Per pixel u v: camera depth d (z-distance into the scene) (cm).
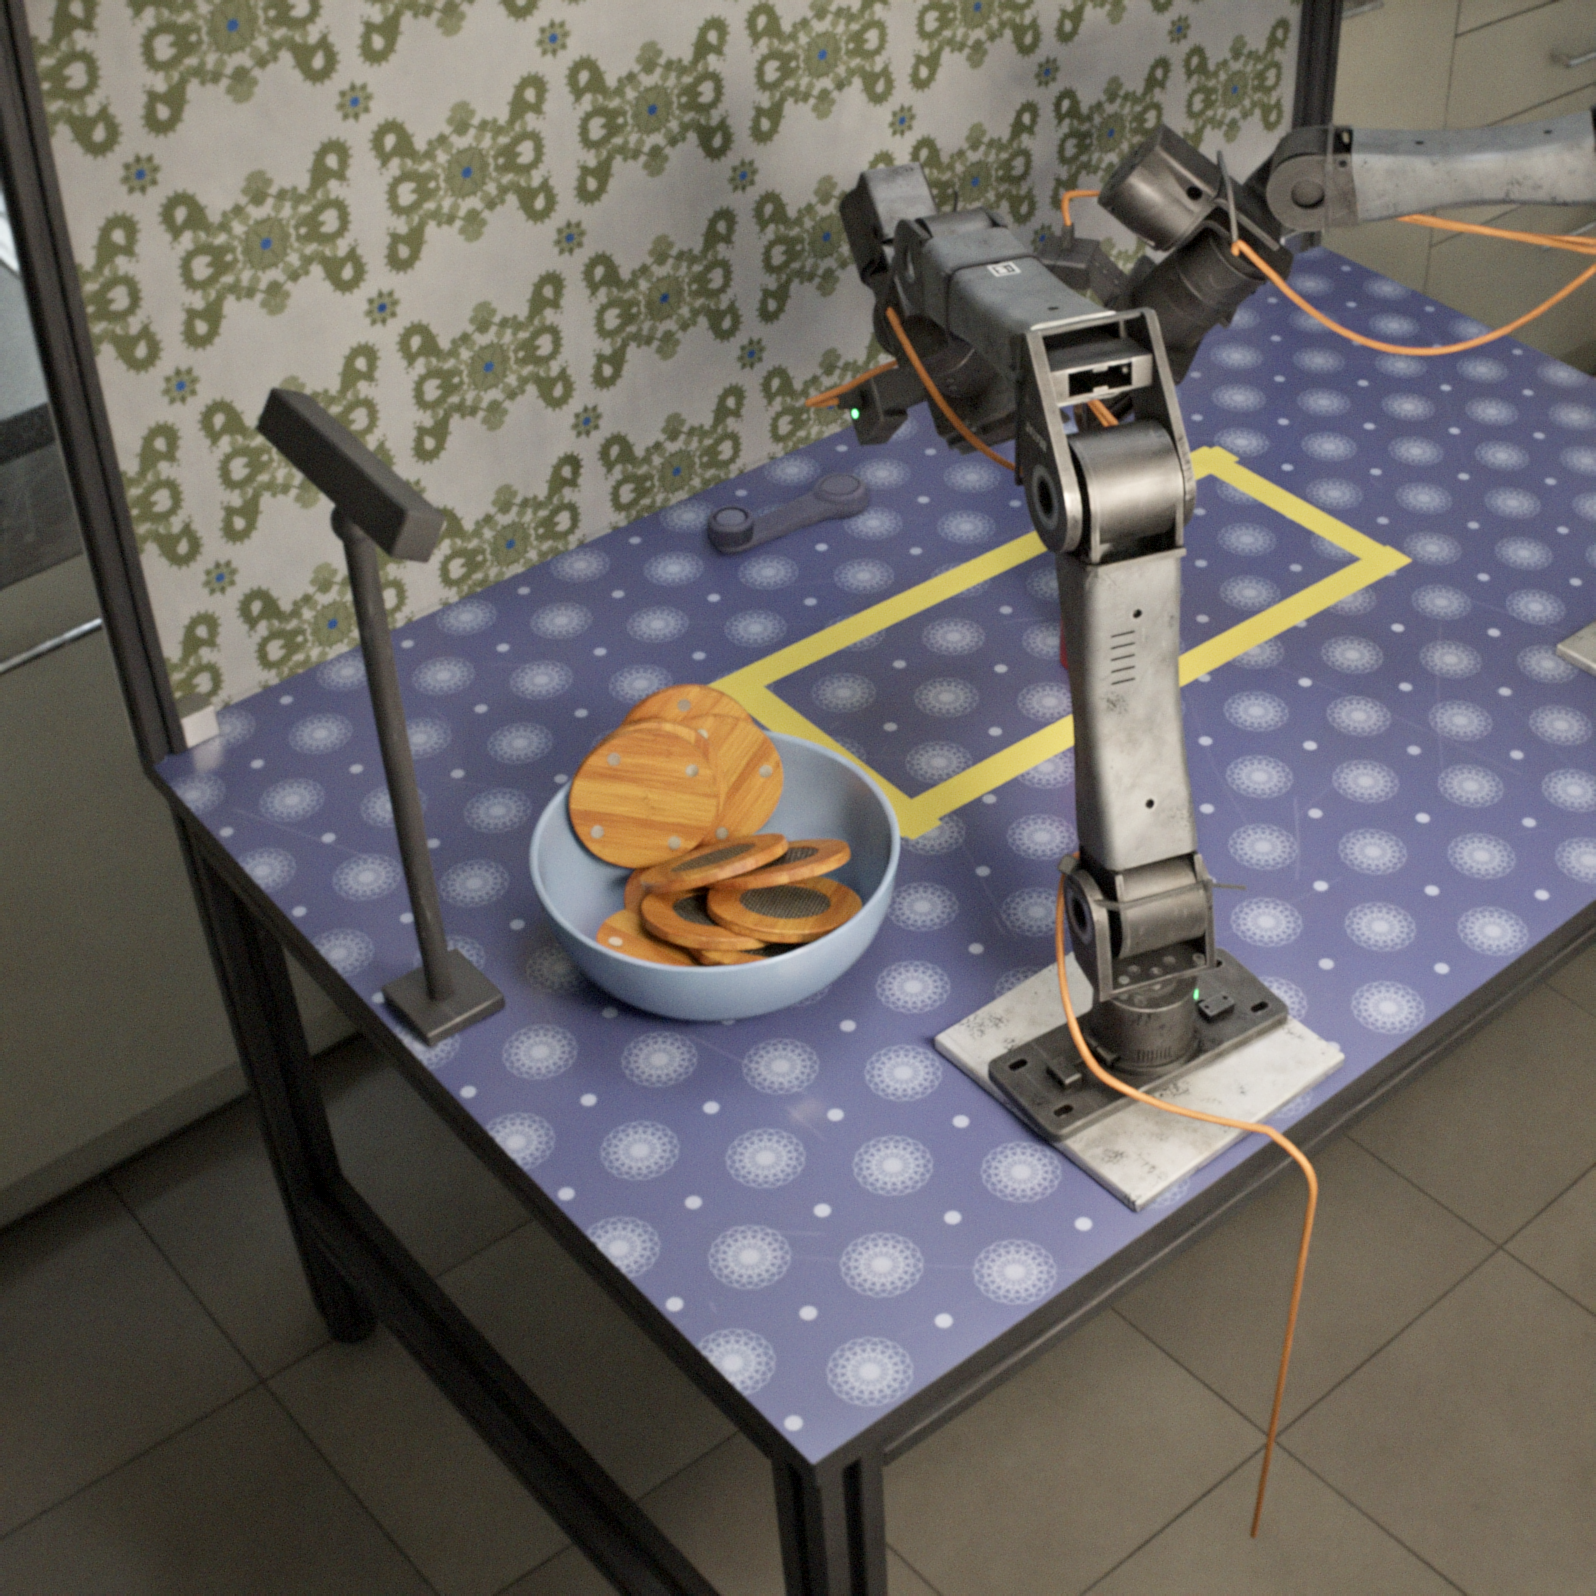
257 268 159.1
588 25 168.3
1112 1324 218.7
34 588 182.5
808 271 196.2
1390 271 296.8
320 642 179.4
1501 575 193.0
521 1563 196.0
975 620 186.3
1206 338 222.9
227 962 181.4
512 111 167.6
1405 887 162.8
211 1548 195.2
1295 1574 197.3
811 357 201.4
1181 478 130.0
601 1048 149.2
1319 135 163.7
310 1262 208.4
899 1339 132.0
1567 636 186.5
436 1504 200.3
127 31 143.1
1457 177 159.2
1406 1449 207.7
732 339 194.1
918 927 158.8
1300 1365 215.1
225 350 160.6
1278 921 159.9
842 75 187.8
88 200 147.2
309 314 164.1
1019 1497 203.3
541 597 187.7
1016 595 189.1
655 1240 137.1
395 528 120.4
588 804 156.3
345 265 164.2
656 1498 202.0
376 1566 194.9
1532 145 157.9
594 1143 142.9
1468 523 198.9
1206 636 185.3
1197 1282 222.7
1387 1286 222.6
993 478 202.6
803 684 179.4
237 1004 184.8
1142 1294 221.5
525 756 172.0
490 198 170.1
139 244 151.6
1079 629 134.0
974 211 147.7
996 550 194.0
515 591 188.3
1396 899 161.9
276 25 150.6
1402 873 164.0
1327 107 228.6
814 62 185.1
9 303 184.3
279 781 169.1
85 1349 211.4
